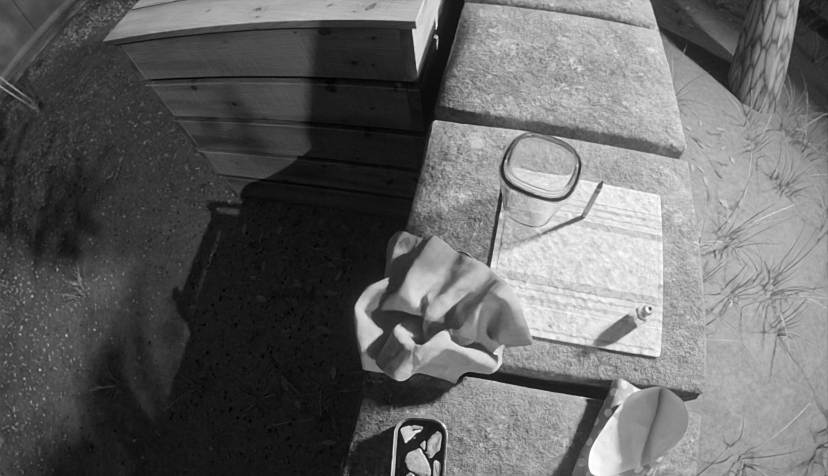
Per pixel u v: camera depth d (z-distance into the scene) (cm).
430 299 48.2
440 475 40.8
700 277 49.6
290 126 104.1
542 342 48.6
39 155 185.8
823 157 127.1
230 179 140.2
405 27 67.8
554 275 51.9
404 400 47.2
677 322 47.4
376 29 70.3
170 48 82.6
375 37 72.1
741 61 140.5
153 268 141.9
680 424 37.8
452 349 42.9
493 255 53.9
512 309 43.2
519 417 44.9
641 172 57.9
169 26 77.2
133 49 84.0
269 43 77.8
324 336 124.7
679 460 39.9
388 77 81.3
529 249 53.8
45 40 264.6
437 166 61.6
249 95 94.9
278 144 113.2
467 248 55.2
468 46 73.7
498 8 78.9
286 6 73.2
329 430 111.6
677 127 61.2
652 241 52.4
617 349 46.7
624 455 39.8
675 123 61.6
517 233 55.0
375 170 115.5
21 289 145.0
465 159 61.7
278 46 78.3
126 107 189.7
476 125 68.1
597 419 42.4
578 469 40.2
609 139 62.6
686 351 45.6
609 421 41.2
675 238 52.6
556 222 55.2
